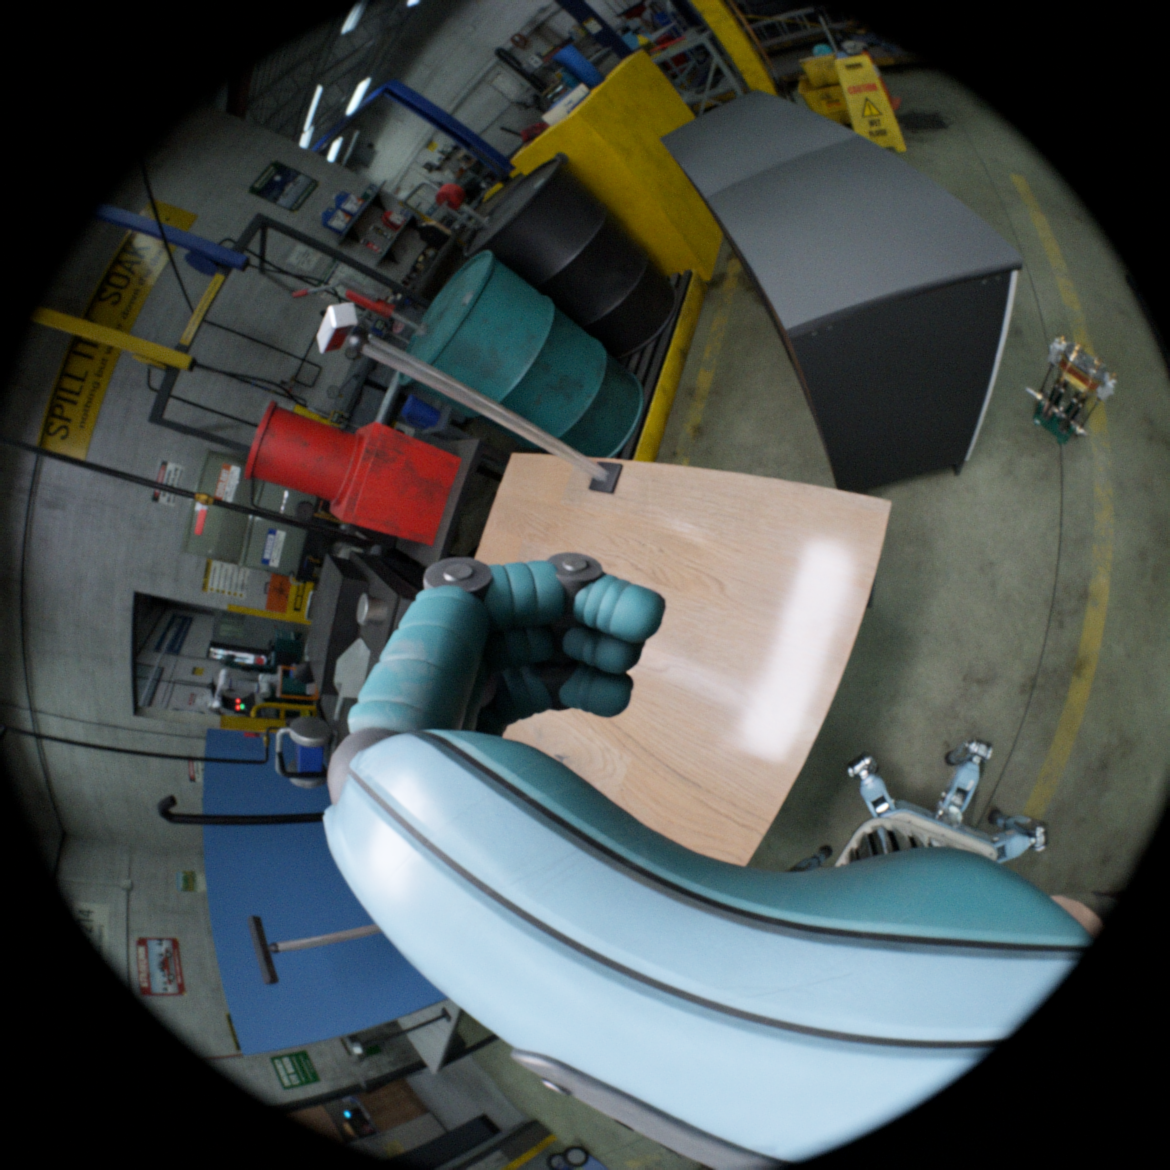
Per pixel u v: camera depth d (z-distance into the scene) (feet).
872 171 1.248
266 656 23.468
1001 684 2.264
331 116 11.150
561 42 7.892
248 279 5.796
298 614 9.440
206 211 3.941
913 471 2.867
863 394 2.020
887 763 2.854
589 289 4.366
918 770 2.627
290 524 2.662
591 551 2.295
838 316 1.479
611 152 3.279
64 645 3.982
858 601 1.316
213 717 8.098
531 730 2.326
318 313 7.617
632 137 3.340
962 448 2.388
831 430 2.441
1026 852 1.573
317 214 6.242
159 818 6.080
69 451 3.513
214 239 4.548
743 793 1.442
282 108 5.343
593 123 2.886
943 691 2.656
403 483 3.452
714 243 5.261
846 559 1.376
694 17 4.868
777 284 1.686
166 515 6.134
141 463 5.283
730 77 3.473
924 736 2.680
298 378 7.904
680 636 1.814
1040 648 2.039
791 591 1.510
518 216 3.240
